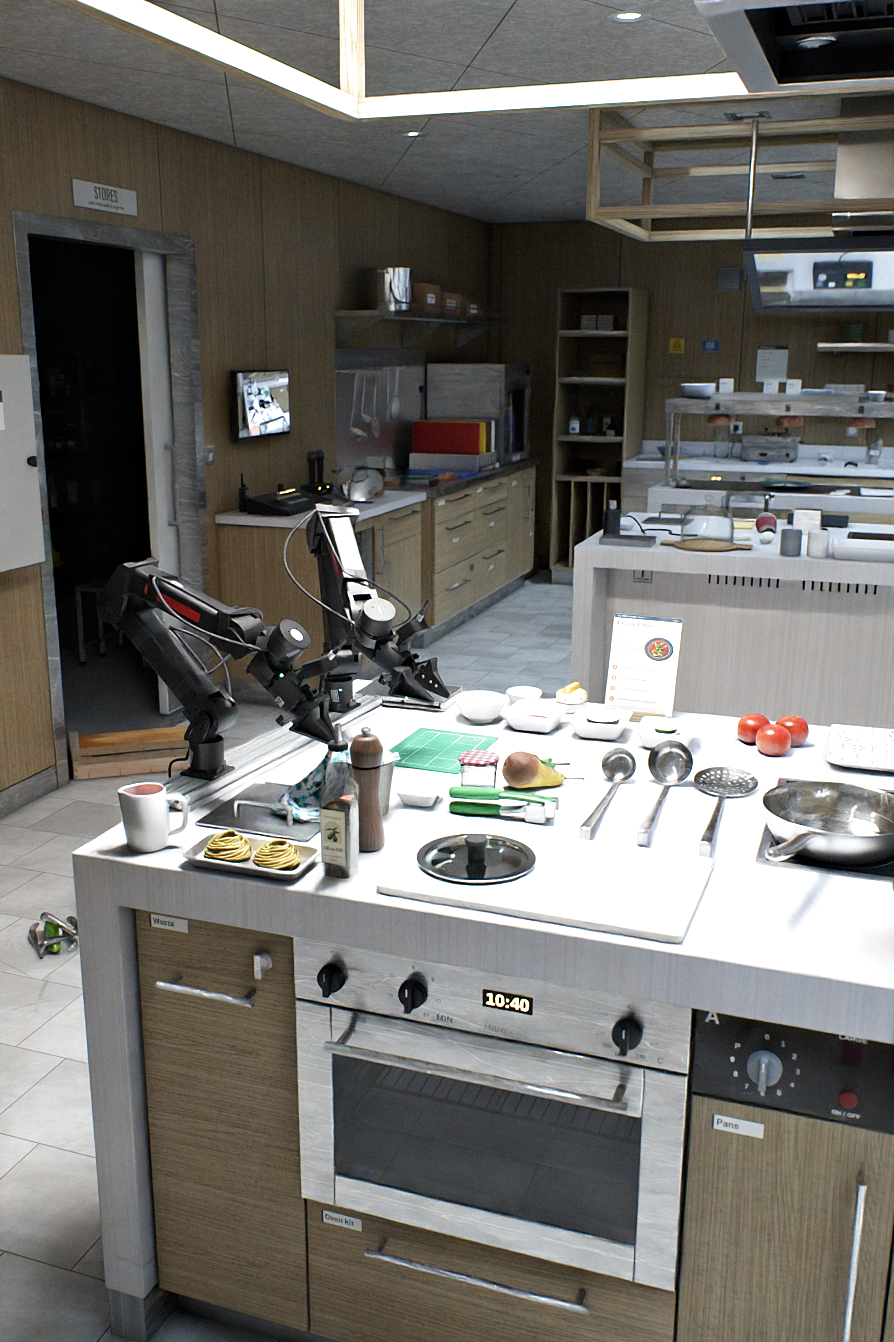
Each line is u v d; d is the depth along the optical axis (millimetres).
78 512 8394
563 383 8832
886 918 1734
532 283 9182
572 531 8952
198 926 1934
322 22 3489
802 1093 1655
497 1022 1767
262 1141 1994
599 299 9027
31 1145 2697
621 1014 1696
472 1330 1940
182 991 1923
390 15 3412
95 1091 2052
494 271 9257
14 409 4206
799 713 5075
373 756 1912
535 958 1710
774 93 2328
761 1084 1639
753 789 2206
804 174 6525
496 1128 1984
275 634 2059
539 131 5249
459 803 2113
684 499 6900
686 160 6050
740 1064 1675
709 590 5081
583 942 1679
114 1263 2133
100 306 9236
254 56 2182
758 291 4518
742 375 8831
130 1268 2122
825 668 4996
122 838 2003
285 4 3306
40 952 3489
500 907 1739
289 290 6310
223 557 5870
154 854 1941
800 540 4719
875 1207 1658
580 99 2444
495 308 9320
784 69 2054
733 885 1838
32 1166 2628
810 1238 1702
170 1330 2193
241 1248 2065
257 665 2083
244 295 5886
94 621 7791
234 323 5821
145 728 5626
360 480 6336
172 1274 2133
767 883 1845
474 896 1767
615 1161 1905
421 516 6924
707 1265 1767
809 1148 1670
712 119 4955
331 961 1840
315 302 6600
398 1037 1831
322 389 6776
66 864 4153
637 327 8639
